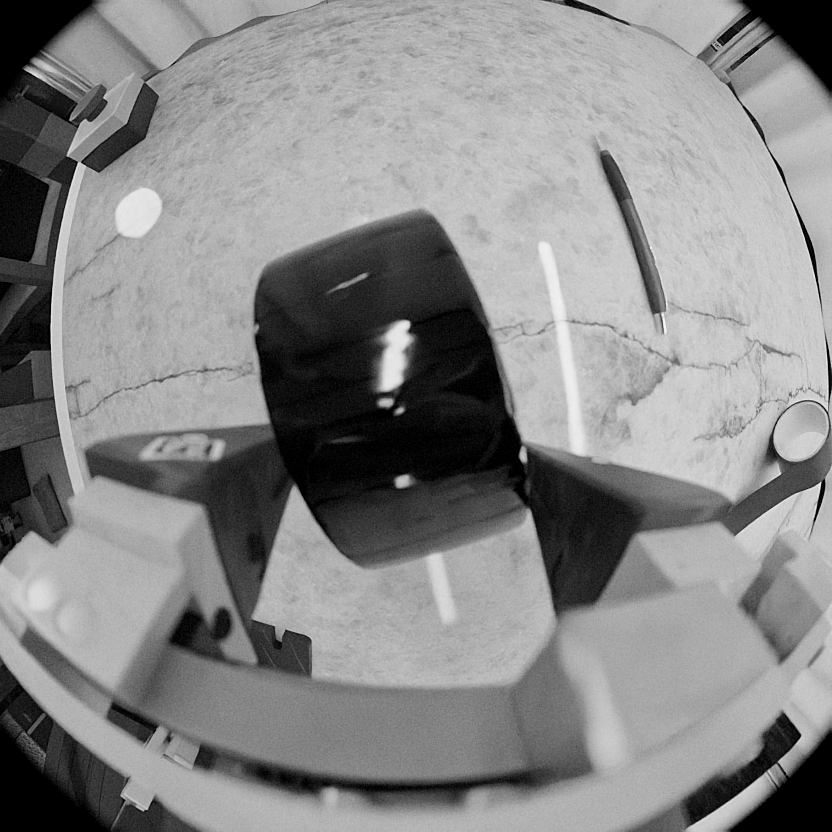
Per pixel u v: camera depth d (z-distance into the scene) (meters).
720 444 0.185
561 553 0.062
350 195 0.168
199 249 0.170
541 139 0.162
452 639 0.199
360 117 0.161
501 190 0.168
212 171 0.163
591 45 0.144
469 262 0.173
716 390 0.181
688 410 0.182
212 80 0.149
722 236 0.167
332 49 0.150
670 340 0.177
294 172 0.165
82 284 0.169
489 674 0.205
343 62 0.153
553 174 0.166
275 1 0.114
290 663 0.193
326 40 0.148
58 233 0.399
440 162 0.166
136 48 0.084
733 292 0.172
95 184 0.157
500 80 0.156
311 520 0.189
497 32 0.147
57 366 0.179
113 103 0.099
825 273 0.149
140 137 0.149
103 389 0.179
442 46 0.151
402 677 0.204
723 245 0.168
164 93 0.147
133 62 0.106
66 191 0.380
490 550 0.191
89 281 0.169
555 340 0.178
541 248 0.172
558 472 0.069
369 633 0.199
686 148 0.158
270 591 0.195
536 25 0.143
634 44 0.138
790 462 0.149
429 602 0.195
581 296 0.175
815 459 0.124
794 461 0.145
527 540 0.191
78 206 0.159
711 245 0.168
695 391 0.181
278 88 0.155
